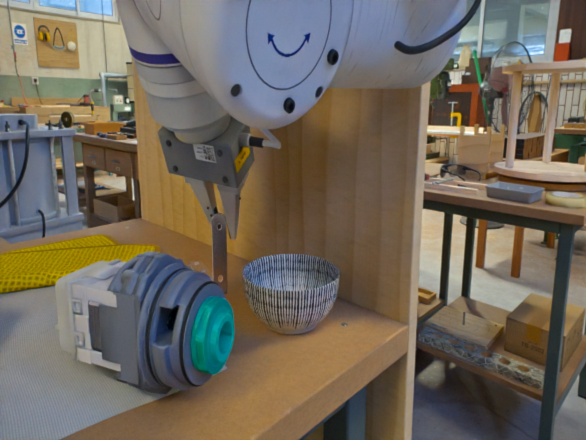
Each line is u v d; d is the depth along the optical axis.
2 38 6.552
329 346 0.422
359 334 0.444
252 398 0.350
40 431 0.317
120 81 7.856
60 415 0.333
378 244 0.481
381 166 0.466
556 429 1.749
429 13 0.319
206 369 0.316
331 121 0.507
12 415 0.334
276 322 0.426
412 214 0.448
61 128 2.351
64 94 7.226
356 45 0.306
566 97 5.144
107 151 3.677
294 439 0.345
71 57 7.220
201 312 0.317
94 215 4.081
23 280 0.538
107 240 0.722
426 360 2.181
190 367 0.315
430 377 2.050
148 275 0.323
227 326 0.336
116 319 0.327
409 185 0.446
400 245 0.462
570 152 3.408
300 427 0.349
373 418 0.516
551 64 1.560
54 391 0.360
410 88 0.433
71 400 0.349
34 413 0.335
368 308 0.501
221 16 0.211
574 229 1.364
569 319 1.732
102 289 0.336
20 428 0.321
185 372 0.311
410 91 0.433
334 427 0.471
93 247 0.677
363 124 0.476
